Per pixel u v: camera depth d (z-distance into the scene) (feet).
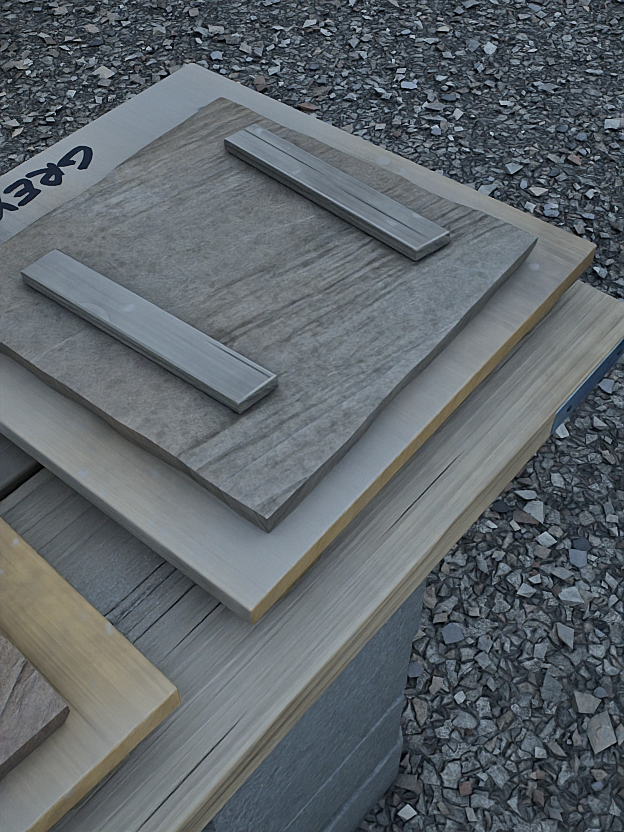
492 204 2.271
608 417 3.885
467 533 3.529
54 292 1.938
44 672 1.514
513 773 2.959
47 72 5.614
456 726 3.059
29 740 1.379
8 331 1.918
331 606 1.740
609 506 3.570
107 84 5.535
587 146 5.104
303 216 2.146
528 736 3.034
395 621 1.962
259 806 1.841
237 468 1.689
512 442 1.981
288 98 5.451
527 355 2.141
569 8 6.069
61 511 1.884
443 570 3.419
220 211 2.159
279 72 5.606
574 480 3.680
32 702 1.411
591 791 2.922
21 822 1.366
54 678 1.507
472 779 2.950
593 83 5.487
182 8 6.146
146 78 5.590
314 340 1.892
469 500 1.890
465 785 2.919
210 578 1.621
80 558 1.813
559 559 3.448
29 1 6.226
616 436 3.821
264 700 1.625
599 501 3.616
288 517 1.699
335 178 2.167
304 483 1.675
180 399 1.792
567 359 2.131
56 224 2.139
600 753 2.993
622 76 5.546
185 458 1.705
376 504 1.884
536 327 2.198
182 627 1.716
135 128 2.498
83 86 5.544
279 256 2.061
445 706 3.103
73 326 1.927
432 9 6.097
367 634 1.782
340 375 1.831
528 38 5.824
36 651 1.538
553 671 3.167
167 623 1.722
